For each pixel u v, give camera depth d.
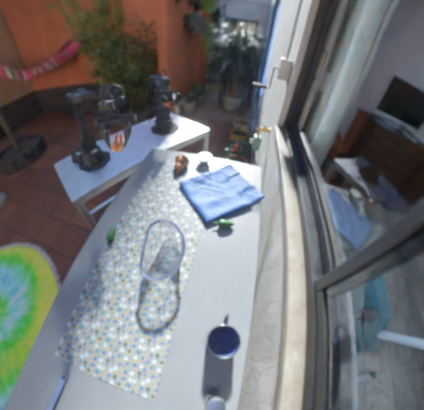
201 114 3.119
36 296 0.979
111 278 0.503
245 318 0.470
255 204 0.755
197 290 0.515
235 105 3.201
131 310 0.452
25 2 1.454
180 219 0.673
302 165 0.650
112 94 0.512
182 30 2.270
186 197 0.746
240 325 0.457
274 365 0.327
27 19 1.665
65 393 0.272
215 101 3.692
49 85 2.730
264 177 1.068
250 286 0.534
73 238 1.350
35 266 1.122
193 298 0.498
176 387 0.337
